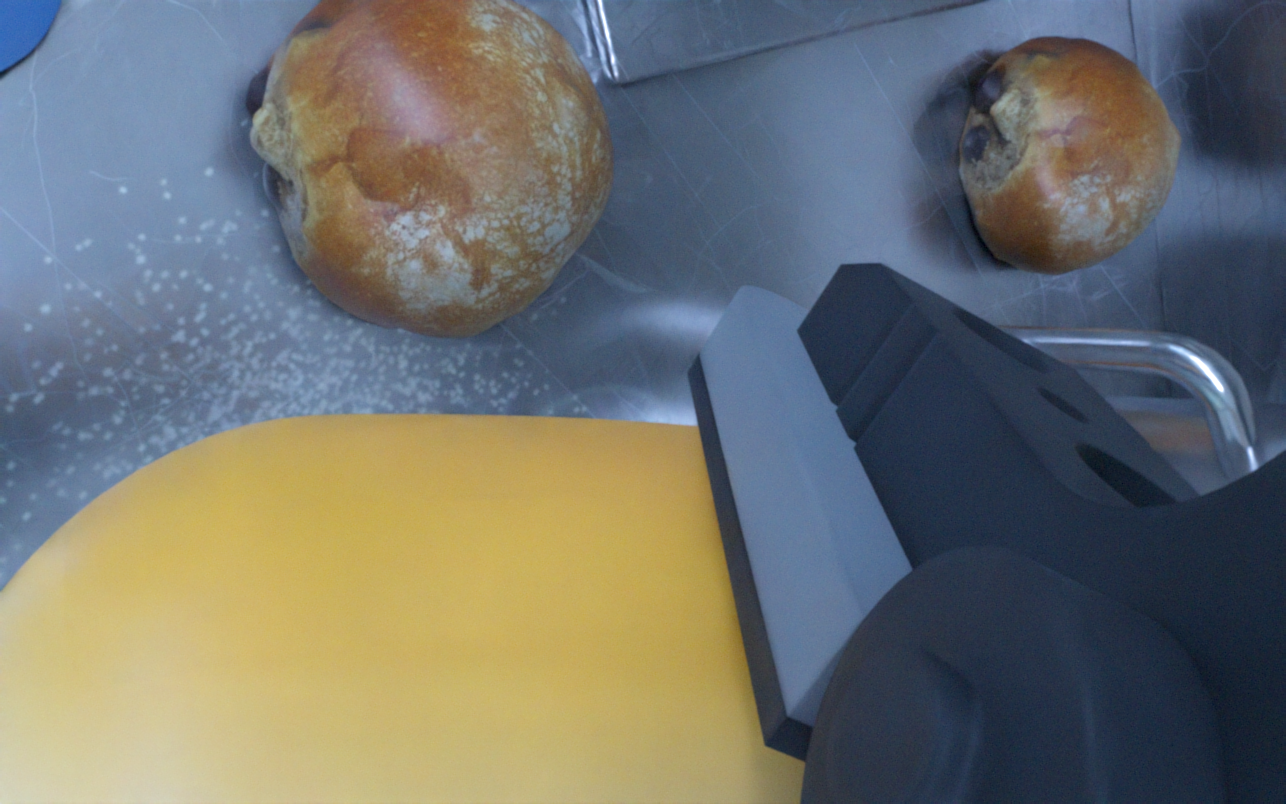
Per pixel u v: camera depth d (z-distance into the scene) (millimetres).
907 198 428
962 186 445
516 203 266
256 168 290
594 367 355
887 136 418
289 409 301
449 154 258
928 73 427
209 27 279
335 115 255
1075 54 416
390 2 263
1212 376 284
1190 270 515
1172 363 289
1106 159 410
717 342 65
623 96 350
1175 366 289
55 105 261
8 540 265
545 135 270
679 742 52
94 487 276
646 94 355
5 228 258
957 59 435
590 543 56
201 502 51
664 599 55
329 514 51
